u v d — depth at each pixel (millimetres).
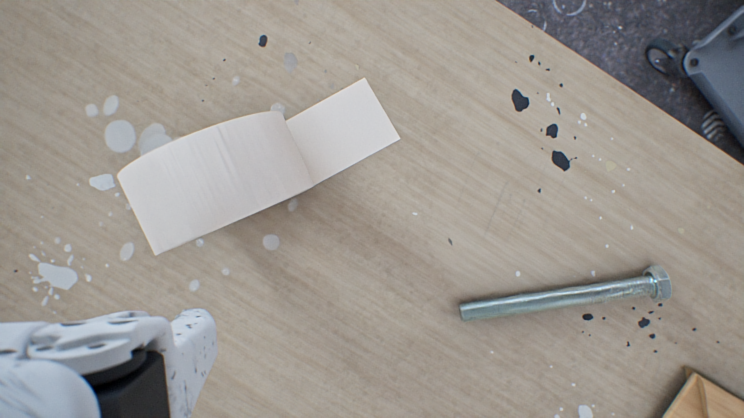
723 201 282
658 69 1130
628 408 295
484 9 271
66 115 278
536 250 285
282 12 272
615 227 284
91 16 272
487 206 283
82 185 282
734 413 277
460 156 280
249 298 289
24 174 281
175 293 288
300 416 296
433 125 278
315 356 292
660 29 1143
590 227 284
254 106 277
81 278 288
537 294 278
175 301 289
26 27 273
